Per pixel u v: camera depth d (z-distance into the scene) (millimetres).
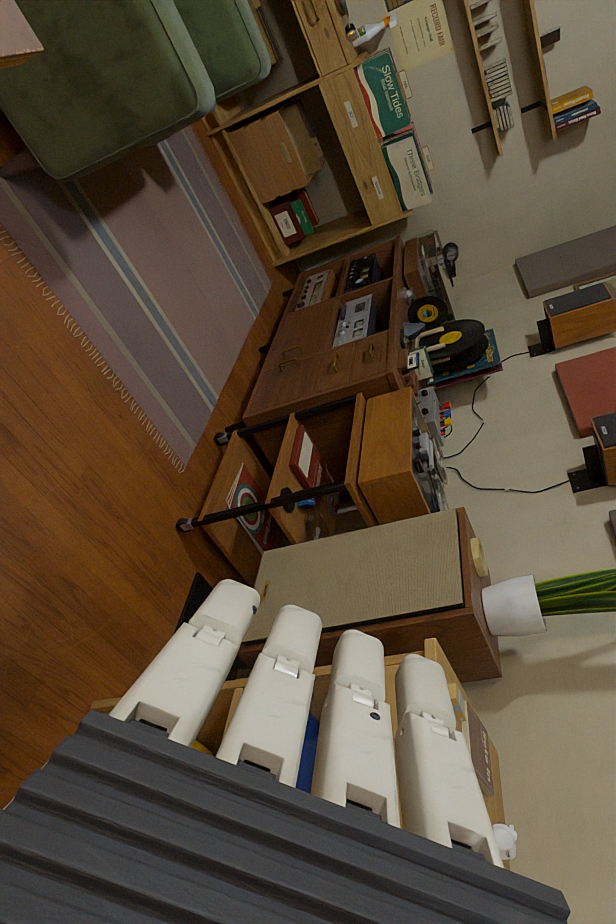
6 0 341
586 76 2827
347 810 81
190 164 2486
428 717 147
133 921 55
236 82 1840
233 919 57
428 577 1408
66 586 1337
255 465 2155
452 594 1343
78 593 1365
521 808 1298
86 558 1415
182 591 1731
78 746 72
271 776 100
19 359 1372
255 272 2872
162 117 1299
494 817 1184
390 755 119
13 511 1255
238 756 99
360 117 2651
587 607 1425
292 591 1549
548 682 1491
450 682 1111
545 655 1549
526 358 2650
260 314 2813
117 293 1783
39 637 1238
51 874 56
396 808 104
